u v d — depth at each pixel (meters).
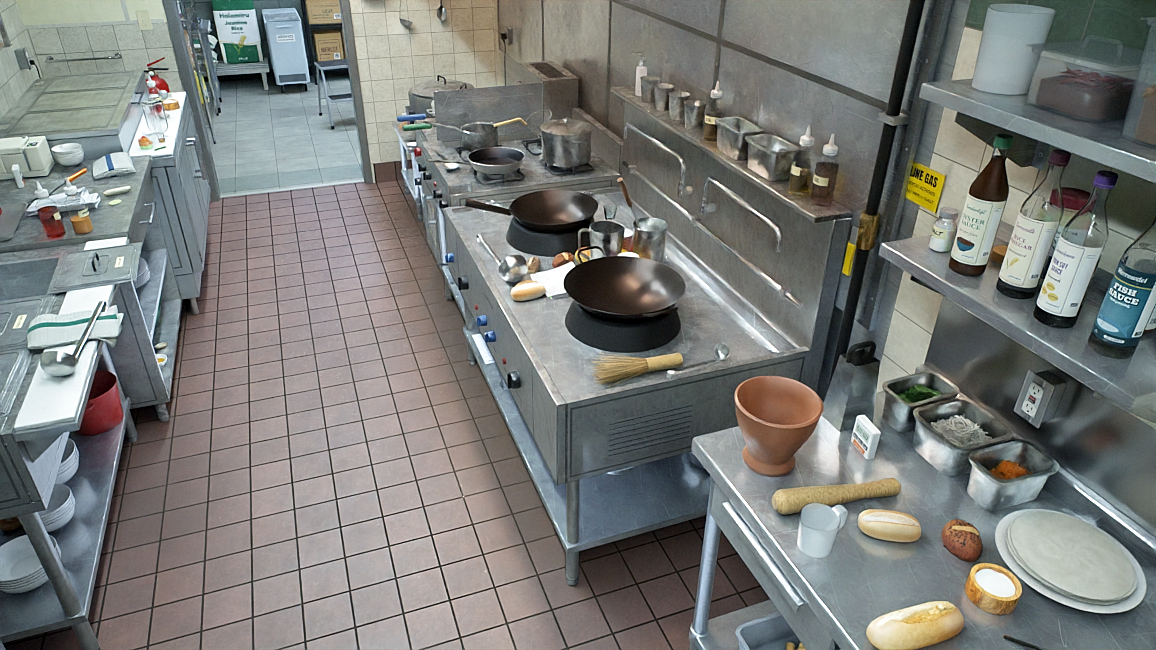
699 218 2.953
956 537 1.584
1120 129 1.308
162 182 3.719
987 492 1.680
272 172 5.978
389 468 3.113
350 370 3.700
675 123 2.936
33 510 2.035
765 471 1.778
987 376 1.893
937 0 1.817
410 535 2.808
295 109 7.453
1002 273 1.543
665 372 2.353
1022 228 1.479
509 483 3.047
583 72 4.020
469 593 2.591
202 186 4.568
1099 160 1.247
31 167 3.329
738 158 2.573
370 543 2.773
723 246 2.786
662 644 2.432
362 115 5.537
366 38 5.314
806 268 2.379
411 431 3.314
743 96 2.657
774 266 2.543
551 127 3.550
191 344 3.878
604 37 3.688
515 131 4.030
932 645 1.407
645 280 2.673
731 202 2.730
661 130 3.149
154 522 2.847
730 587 2.626
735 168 2.534
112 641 2.416
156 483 3.022
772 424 1.669
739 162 2.567
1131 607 1.454
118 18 4.757
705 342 2.502
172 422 3.346
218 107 7.290
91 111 3.766
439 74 5.603
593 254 2.852
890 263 2.147
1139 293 1.289
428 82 5.095
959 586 1.522
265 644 2.414
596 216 3.369
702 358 2.422
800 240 2.384
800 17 2.300
